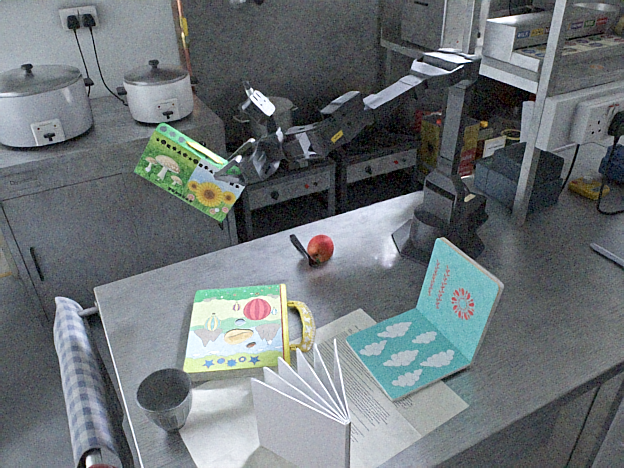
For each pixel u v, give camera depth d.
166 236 2.315
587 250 1.229
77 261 2.153
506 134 3.158
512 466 1.610
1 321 2.422
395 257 1.225
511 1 3.329
